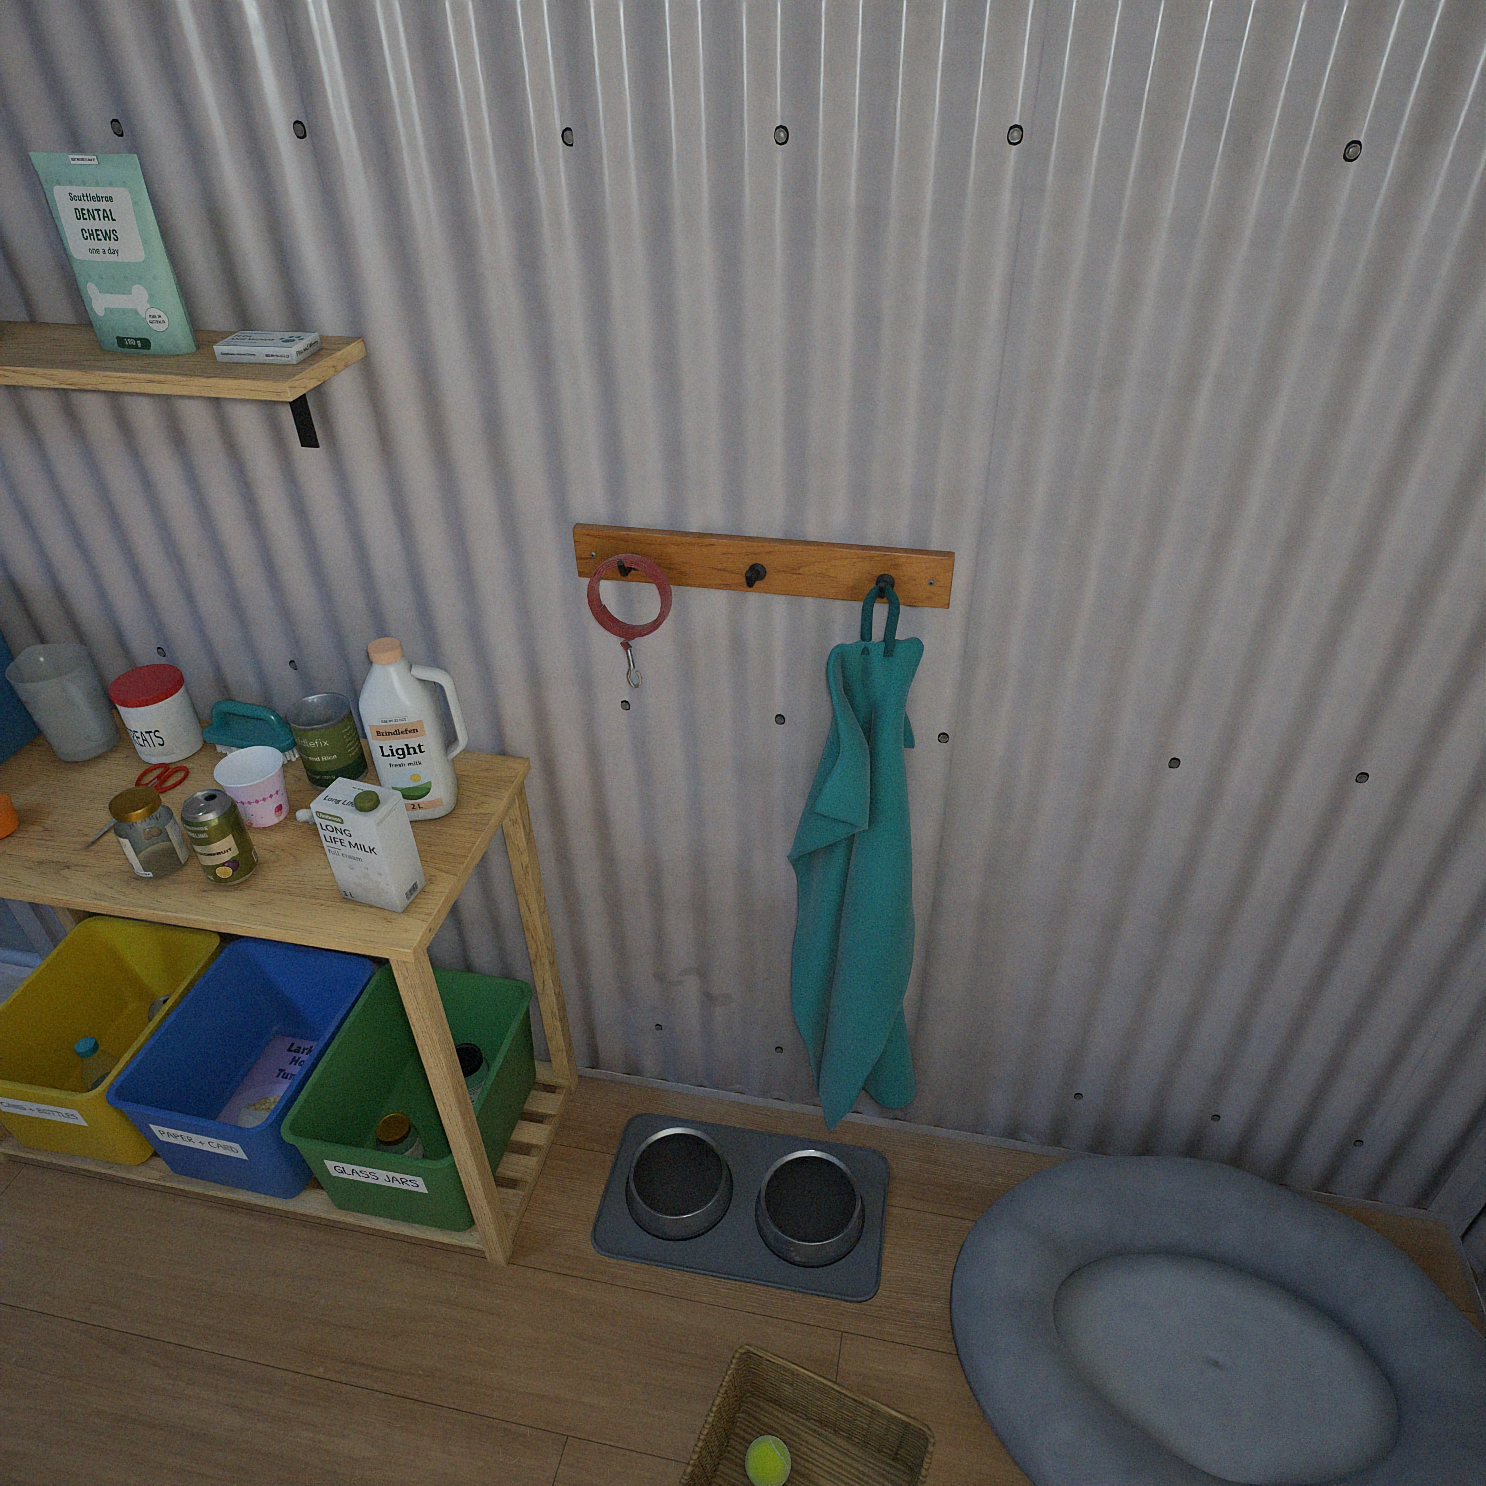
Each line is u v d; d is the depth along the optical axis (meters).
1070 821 1.465
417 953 1.296
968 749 1.427
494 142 1.109
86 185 1.118
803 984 1.620
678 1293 1.732
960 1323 1.580
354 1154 1.630
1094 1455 1.415
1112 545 1.228
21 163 1.223
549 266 1.159
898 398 1.176
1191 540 1.200
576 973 1.918
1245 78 0.936
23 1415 1.600
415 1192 1.696
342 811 1.248
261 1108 1.955
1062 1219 1.663
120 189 1.112
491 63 1.065
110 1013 2.111
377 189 1.162
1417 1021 1.564
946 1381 1.619
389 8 1.048
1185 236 1.023
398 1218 1.776
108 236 1.138
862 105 1.022
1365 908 1.471
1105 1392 1.543
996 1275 1.587
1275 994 1.599
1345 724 1.295
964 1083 1.855
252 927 1.318
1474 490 1.113
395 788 1.431
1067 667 1.339
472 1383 1.627
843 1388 1.494
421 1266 1.774
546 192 1.117
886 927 1.470
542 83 1.061
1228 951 1.570
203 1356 1.664
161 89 1.146
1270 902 1.485
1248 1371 1.566
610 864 1.711
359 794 1.254
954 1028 1.797
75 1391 1.626
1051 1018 1.734
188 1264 1.783
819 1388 1.520
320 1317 1.710
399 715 1.363
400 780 1.423
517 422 1.283
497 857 1.759
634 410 1.243
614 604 1.424
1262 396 1.096
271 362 1.168
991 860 1.550
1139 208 1.014
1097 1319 1.625
